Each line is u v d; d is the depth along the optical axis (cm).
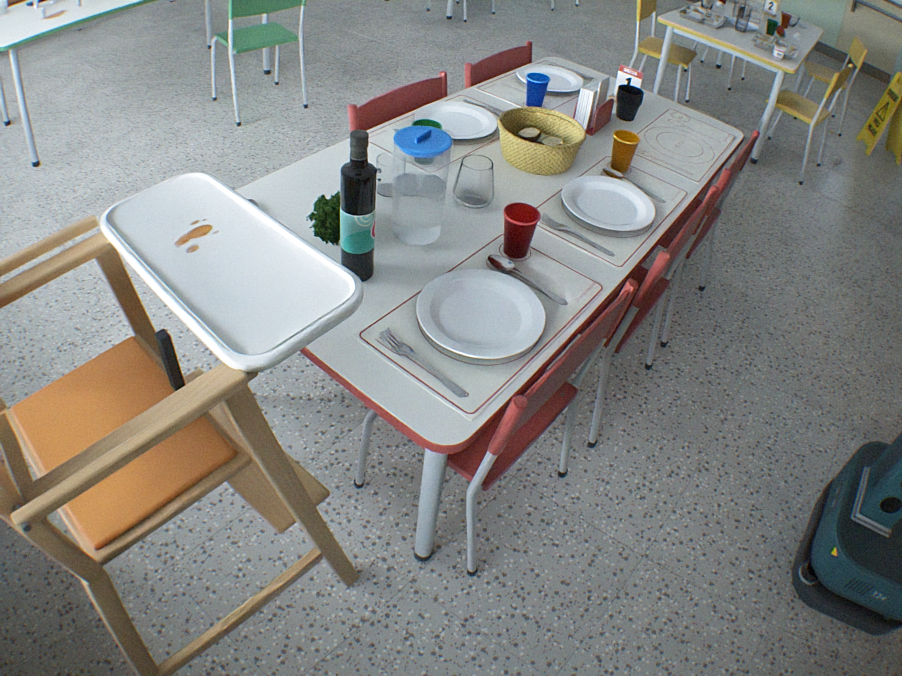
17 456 88.3
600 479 149.7
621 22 502.5
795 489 145.1
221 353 72.1
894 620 95.4
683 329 199.3
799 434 161.9
